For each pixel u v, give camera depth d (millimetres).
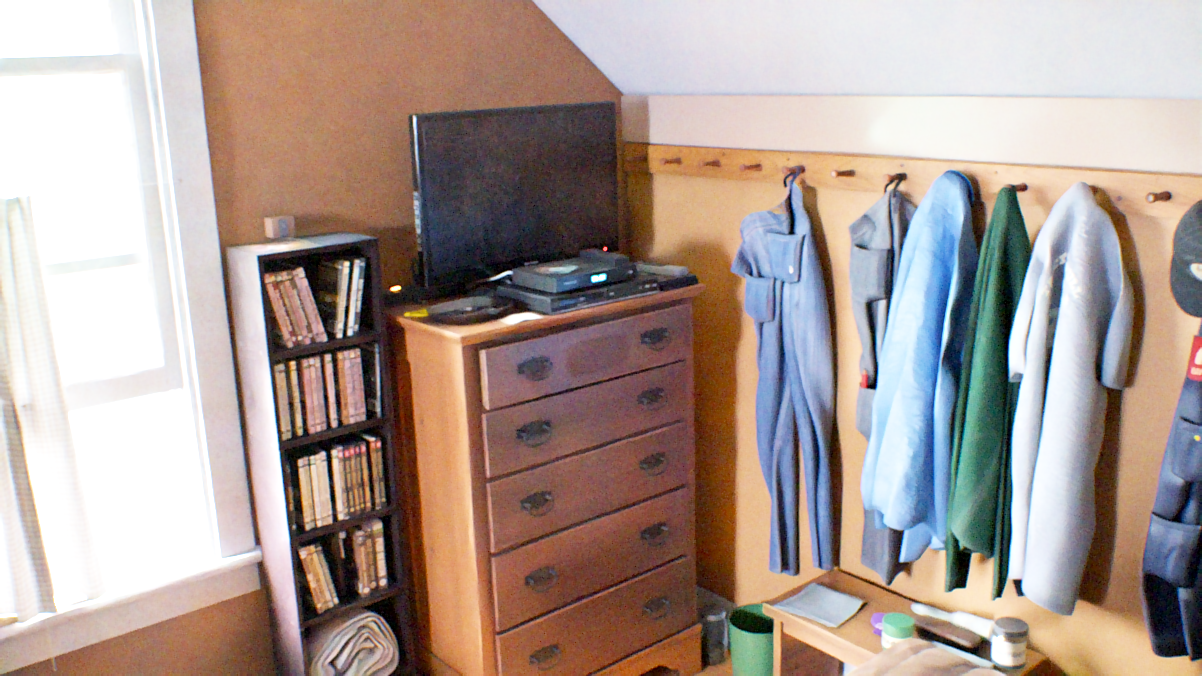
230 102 2566
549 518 2767
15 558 2358
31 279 2322
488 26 2986
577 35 3128
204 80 2518
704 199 3159
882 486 2580
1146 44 2034
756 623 3218
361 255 2666
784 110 2848
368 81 2785
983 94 2408
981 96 2418
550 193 2998
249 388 2610
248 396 2625
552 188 3000
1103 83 2174
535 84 3120
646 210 3364
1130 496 2318
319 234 2703
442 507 2754
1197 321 2143
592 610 2924
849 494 2936
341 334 2612
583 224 3106
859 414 2700
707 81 2999
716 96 3026
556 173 3002
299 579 2727
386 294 2794
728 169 3038
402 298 2823
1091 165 2241
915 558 2665
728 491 3308
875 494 2601
